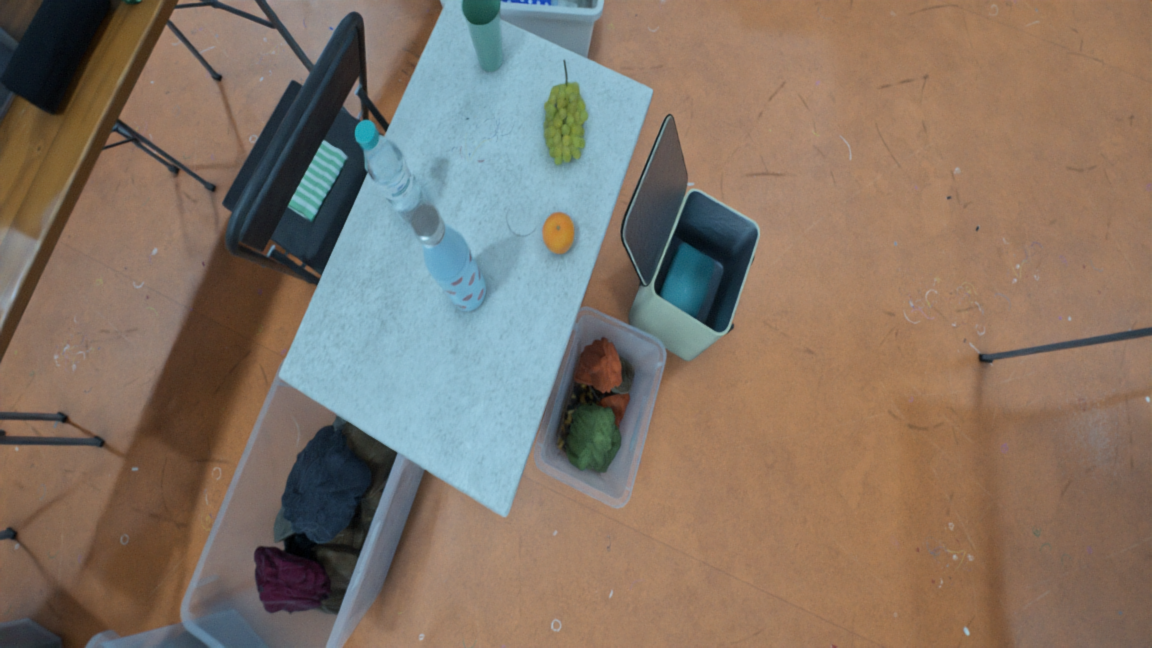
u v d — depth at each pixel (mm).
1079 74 1527
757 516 1304
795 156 1509
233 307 1488
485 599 1292
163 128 1631
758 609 1258
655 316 1235
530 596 1289
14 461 1420
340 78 806
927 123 1513
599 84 844
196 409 1429
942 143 1497
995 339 1369
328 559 1031
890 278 1419
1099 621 1210
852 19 1600
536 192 808
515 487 718
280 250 1520
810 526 1293
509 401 741
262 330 1469
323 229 1032
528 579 1298
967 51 1559
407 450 732
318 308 781
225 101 1641
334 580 1044
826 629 1241
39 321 1509
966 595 1240
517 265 784
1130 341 1350
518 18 1389
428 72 860
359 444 1093
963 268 1415
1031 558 1250
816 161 1502
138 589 1332
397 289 782
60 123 759
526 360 753
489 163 821
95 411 1441
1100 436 1302
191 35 1705
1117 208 1431
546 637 1267
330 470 993
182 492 1381
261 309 1483
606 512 1323
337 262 795
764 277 1435
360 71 921
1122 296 1377
